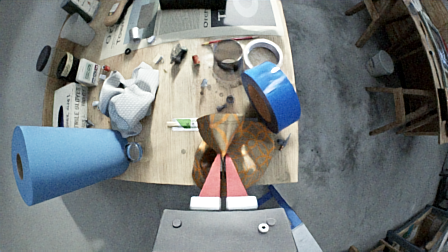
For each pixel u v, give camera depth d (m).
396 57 1.171
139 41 0.381
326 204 1.196
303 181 1.208
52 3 0.219
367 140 1.187
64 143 0.184
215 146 0.197
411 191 1.137
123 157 0.350
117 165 0.328
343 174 1.194
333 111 1.206
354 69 1.200
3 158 0.141
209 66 0.378
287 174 0.368
